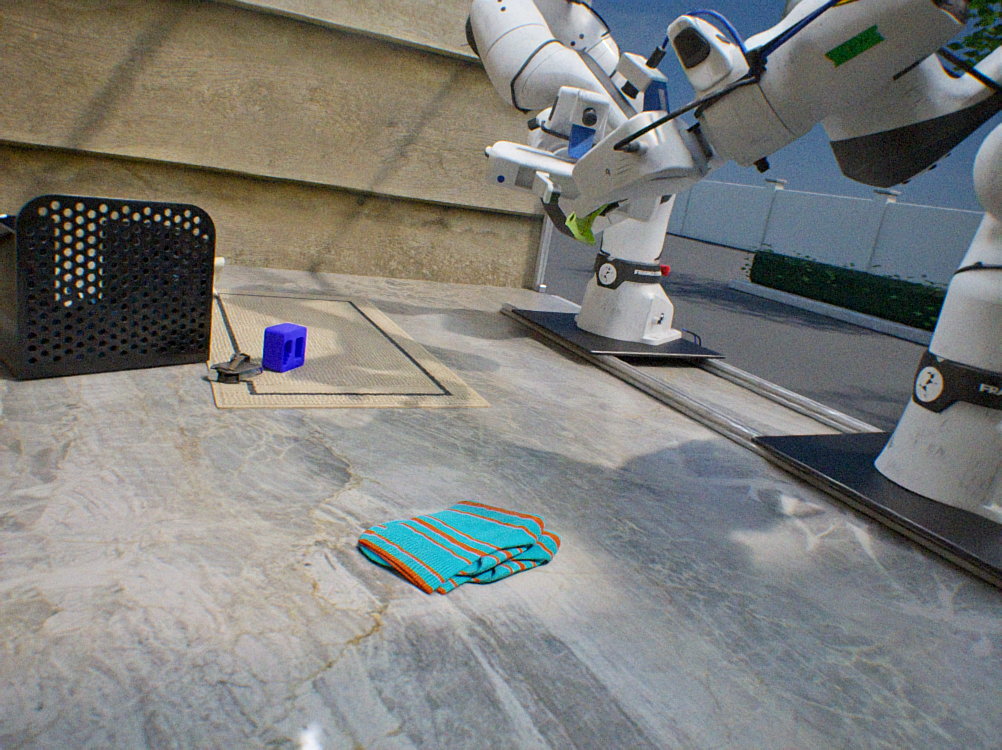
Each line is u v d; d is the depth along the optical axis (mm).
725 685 427
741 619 499
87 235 716
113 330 762
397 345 1069
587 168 563
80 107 1307
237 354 819
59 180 1327
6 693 338
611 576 528
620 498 665
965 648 509
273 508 546
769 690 429
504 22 998
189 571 452
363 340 1066
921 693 450
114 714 336
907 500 706
